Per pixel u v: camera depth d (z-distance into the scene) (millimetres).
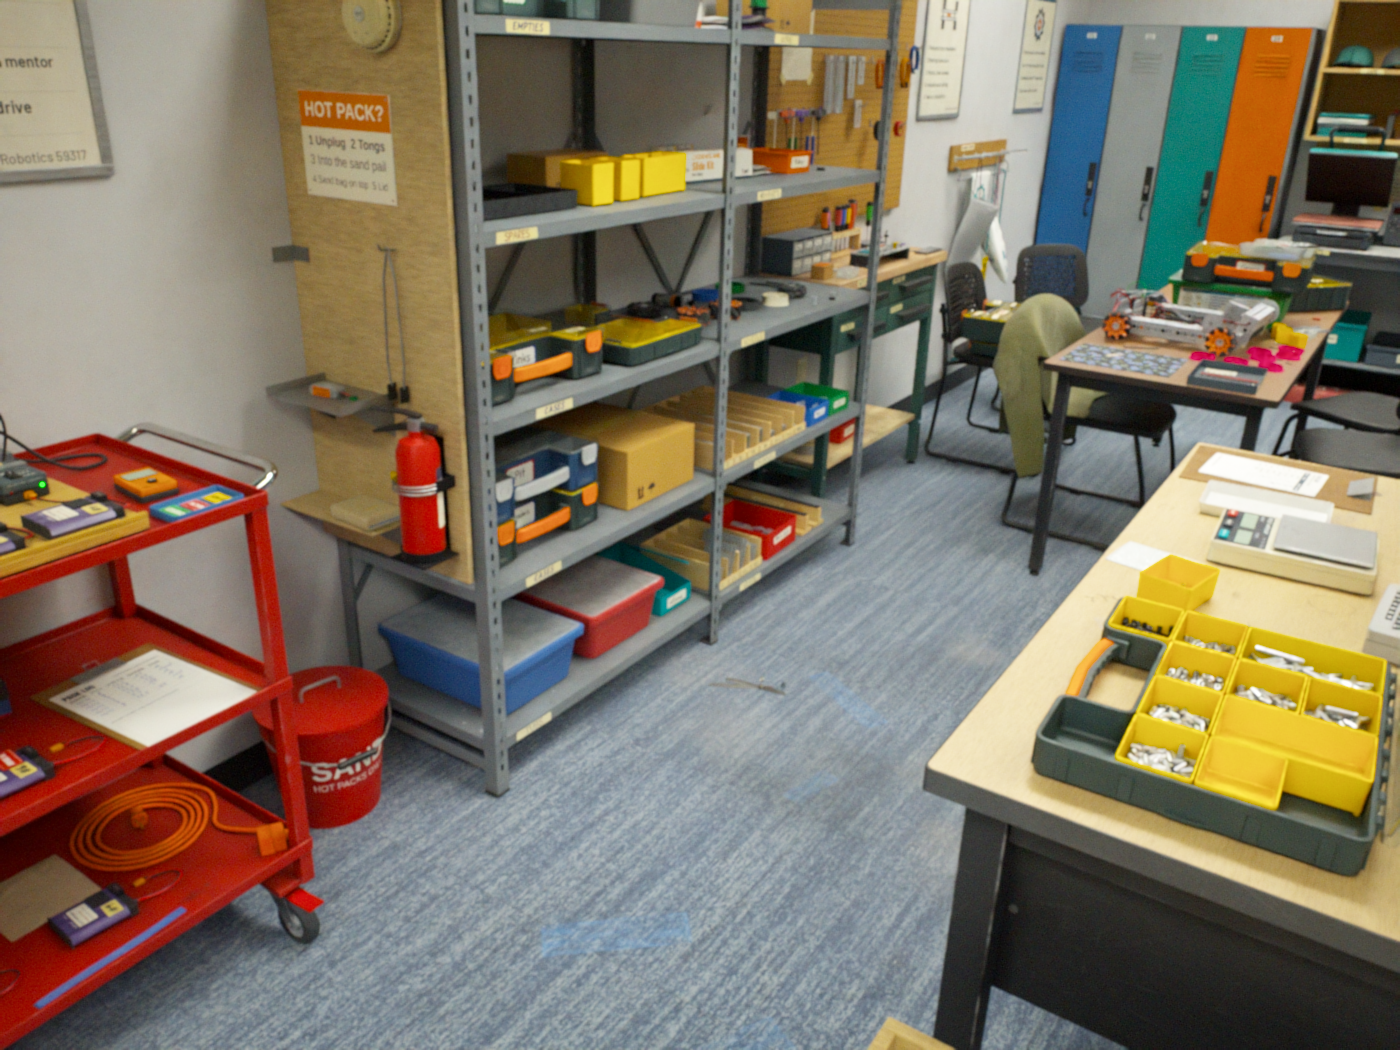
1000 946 1353
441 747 2675
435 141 2059
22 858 2079
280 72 2232
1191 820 1125
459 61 1999
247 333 2338
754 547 3493
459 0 1963
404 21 2012
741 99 3654
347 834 2474
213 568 2404
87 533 1664
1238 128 5709
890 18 3380
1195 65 5730
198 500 1850
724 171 2833
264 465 1923
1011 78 5599
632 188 2648
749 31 2732
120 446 2069
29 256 1946
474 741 2602
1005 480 4673
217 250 2238
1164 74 5820
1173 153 5910
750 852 2455
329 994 2057
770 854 2450
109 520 1708
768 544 3512
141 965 2109
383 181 2162
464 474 2300
